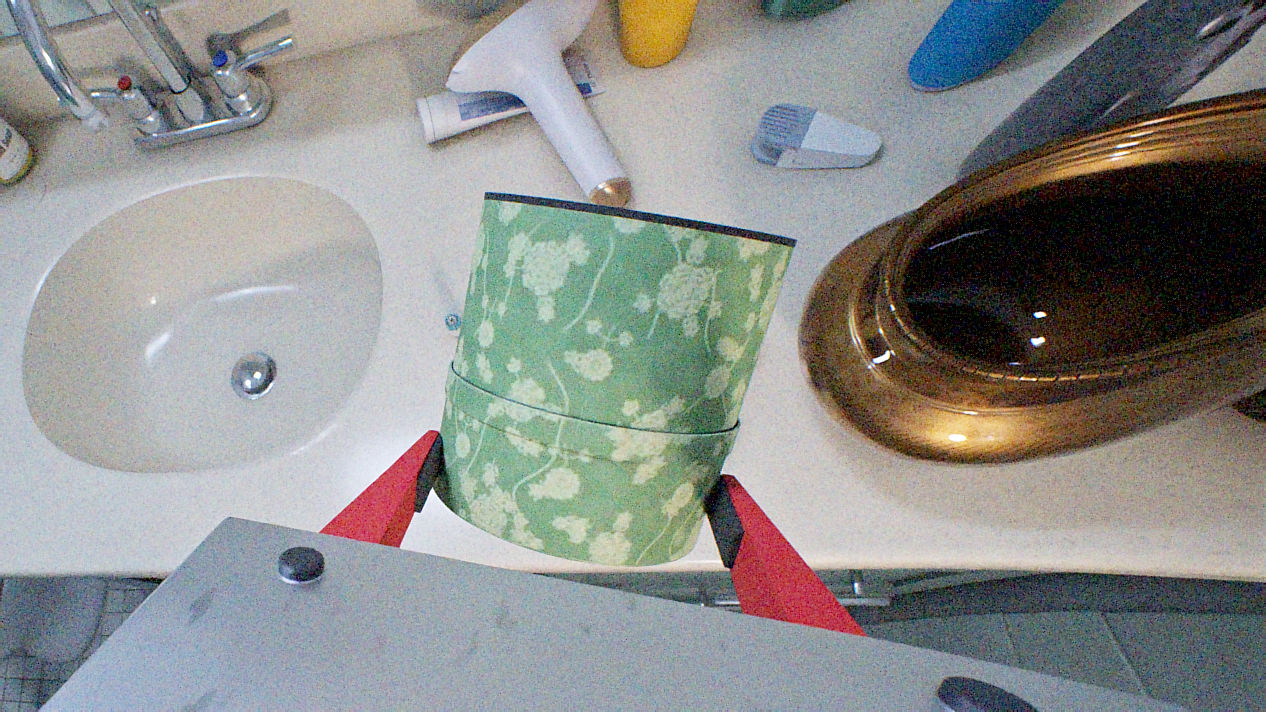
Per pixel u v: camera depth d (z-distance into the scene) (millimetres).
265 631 80
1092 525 460
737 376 165
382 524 149
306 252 808
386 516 153
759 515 166
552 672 77
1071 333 460
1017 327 473
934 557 474
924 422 406
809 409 517
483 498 181
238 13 686
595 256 151
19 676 1655
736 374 164
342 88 713
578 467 166
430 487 189
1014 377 359
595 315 155
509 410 170
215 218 790
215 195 758
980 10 503
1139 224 441
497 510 179
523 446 170
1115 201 439
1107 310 453
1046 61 533
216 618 81
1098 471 466
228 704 70
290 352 834
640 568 531
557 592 90
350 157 689
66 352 812
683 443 164
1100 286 455
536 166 628
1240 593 614
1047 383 383
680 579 873
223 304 867
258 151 725
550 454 168
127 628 79
